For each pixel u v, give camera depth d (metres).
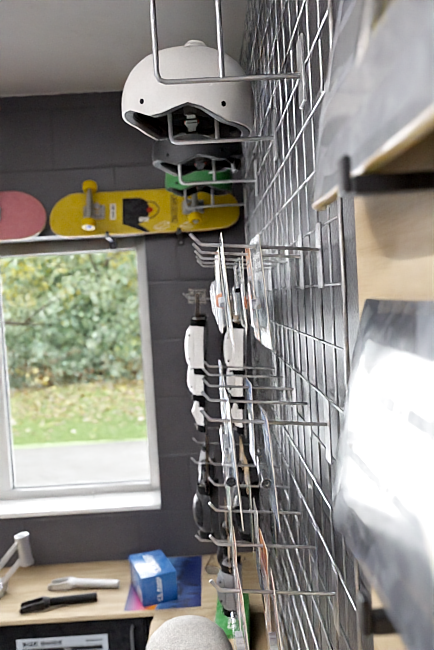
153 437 2.568
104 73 2.163
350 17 0.432
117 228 2.283
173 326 2.388
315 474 1.149
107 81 2.244
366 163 0.355
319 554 1.155
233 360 1.719
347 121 0.400
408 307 0.416
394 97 0.298
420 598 0.312
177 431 2.408
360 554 0.435
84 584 2.191
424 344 0.365
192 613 1.986
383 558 0.378
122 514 2.419
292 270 1.298
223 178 1.999
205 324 1.709
